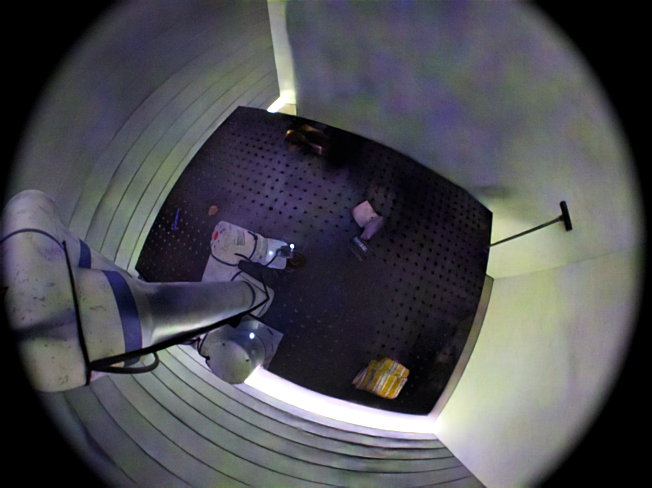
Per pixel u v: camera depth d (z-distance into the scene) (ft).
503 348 3.823
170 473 0.707
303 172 3.118
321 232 2.941
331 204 3.002
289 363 2.469
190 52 2.260
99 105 1.155
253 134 3.312
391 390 2.201
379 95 2.396
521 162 1.823
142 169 3.141
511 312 4.204
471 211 3.090
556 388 1.201
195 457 1.291
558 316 2.200
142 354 0.339
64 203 1.241
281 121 3.397
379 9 0.991
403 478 1.910
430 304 2.699
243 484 1.202
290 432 3.207
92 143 1.452
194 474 0.945
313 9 1.194
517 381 2.565
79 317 0.179
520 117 1.259
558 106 0.631
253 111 3.483
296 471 1.920
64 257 0.219
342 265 2.803
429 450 3.057
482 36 0.689
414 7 0.791
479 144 2.174
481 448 1.989
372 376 2.272
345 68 2.123
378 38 1.433
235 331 1.882
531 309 3.357
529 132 1.317
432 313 2.667
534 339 2.757
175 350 4.043
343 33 1.514
